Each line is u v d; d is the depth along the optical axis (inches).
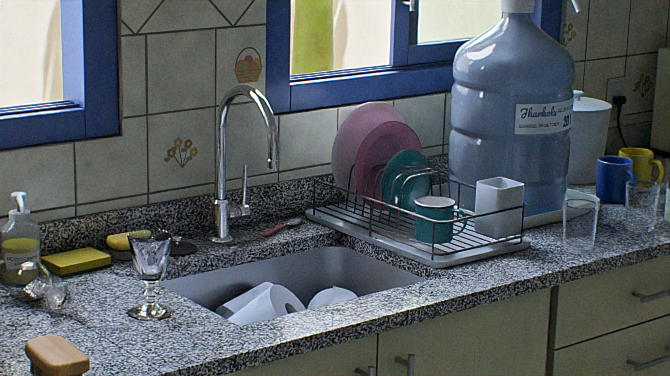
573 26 132.57
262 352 84.96
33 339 80.44
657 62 137.83
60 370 76.73
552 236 110.15
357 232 107.83
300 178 114.92
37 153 99.01
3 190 97.96
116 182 103.79
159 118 104.94
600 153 127.07
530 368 103.54
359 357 91.82
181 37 104.56
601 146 126.86
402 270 104.66
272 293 92.83
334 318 90.28
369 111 112.65
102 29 100.75
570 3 131.56
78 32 100.34
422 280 102.89
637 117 142.02
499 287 97.67
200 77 106.49
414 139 113.07
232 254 104.04
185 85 105.77
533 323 102.57
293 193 114.06
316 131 115.10
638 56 139.88
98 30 100.56
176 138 106.34
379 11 255.69
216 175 105.33
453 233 103.91
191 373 81.80
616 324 109.15
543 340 103.78
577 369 107.25
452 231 104.21
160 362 82.10
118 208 104.44
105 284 95.91
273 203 112.95
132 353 83.40
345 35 251.80
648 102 142.61
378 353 92.90
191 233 108.37
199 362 82.25
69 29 101.43
